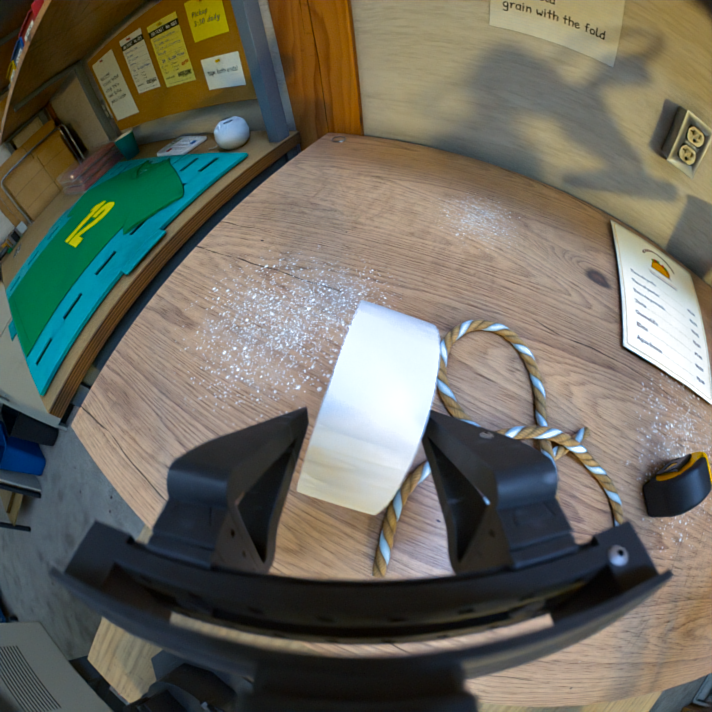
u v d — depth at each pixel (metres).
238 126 0.510
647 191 0.292
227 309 0.338
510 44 0.239
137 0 0.200
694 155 0.154
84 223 0.515
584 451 0.209
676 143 0.169
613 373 0.254
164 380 0.304
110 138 0.721
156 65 0.426
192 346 0.320
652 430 0.216
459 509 0.095
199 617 0.058
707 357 0.227
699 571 0.111
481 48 0.270
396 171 0.439
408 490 0.225
